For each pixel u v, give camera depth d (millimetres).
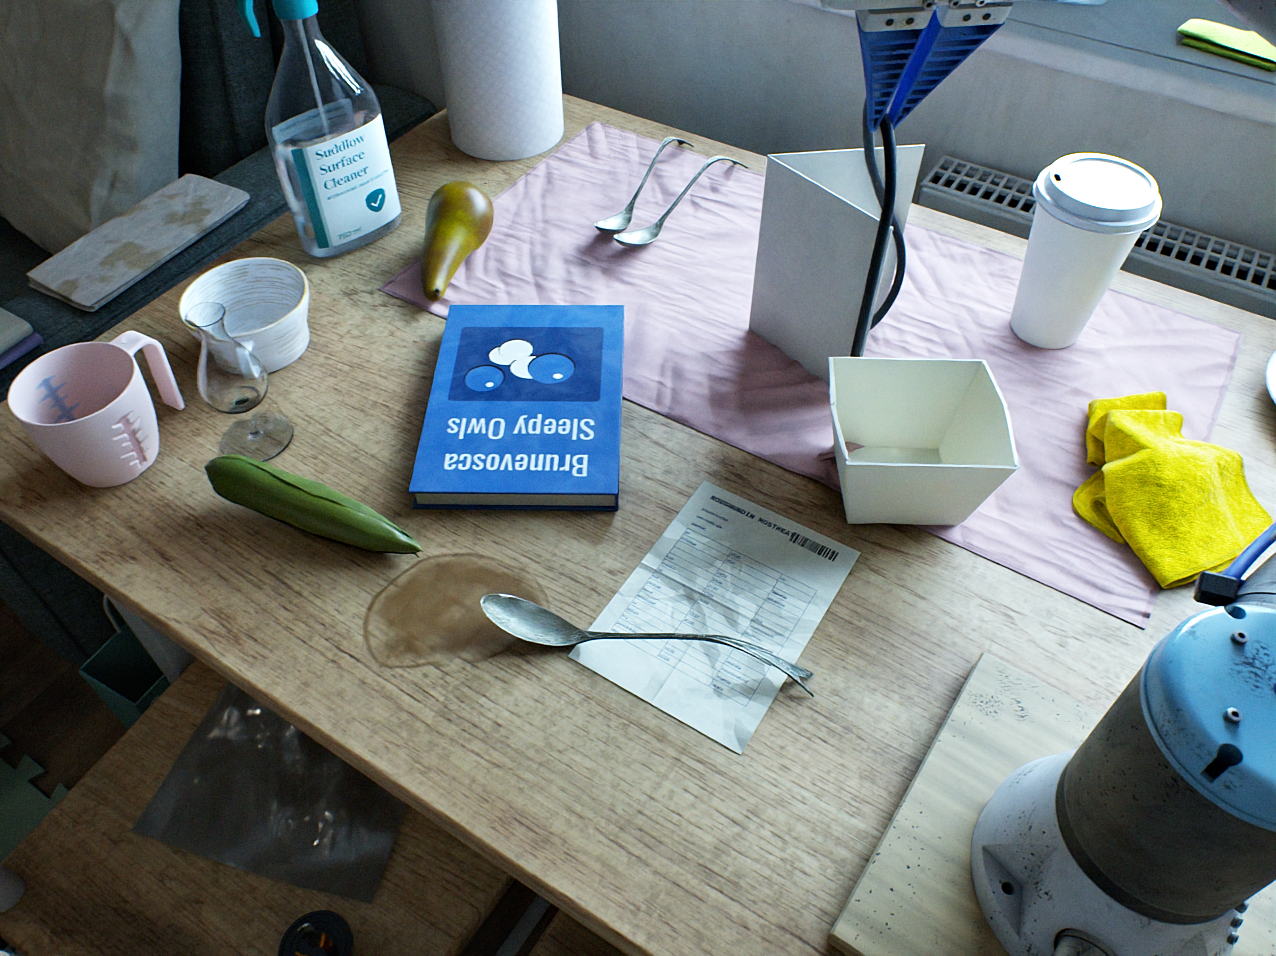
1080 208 708
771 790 562
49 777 1349
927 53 551
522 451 713
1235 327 834
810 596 651
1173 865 388
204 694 928
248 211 1215
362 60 1425
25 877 813
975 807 540
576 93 1316
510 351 786
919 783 549
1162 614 639
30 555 1116
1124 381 788
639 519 697
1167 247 951
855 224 673
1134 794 387
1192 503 666
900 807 540
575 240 923
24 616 1211
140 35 1158
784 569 666
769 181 722
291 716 603
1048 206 724
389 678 612
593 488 689
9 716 1412
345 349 822
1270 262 921
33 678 1454
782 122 1170
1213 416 761
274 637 633
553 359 779
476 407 744
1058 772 472
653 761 574
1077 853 438
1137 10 964
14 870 817
